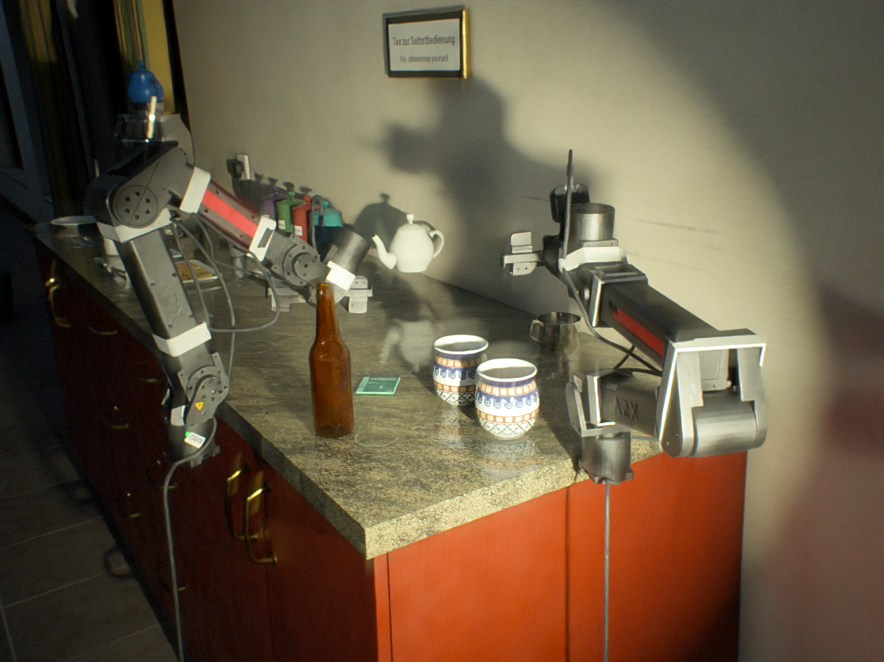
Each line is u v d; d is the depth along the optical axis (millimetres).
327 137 2512
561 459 1167
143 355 1935
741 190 1332
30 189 7371
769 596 1439
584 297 1041
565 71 1611
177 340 1136
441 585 1123
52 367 4250
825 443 1295
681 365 822
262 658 1541
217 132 3301
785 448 1353
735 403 841
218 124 3274
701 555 1408
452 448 1208
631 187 1520
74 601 2430
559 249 1133
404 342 1663
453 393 1330
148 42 3129
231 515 1420
